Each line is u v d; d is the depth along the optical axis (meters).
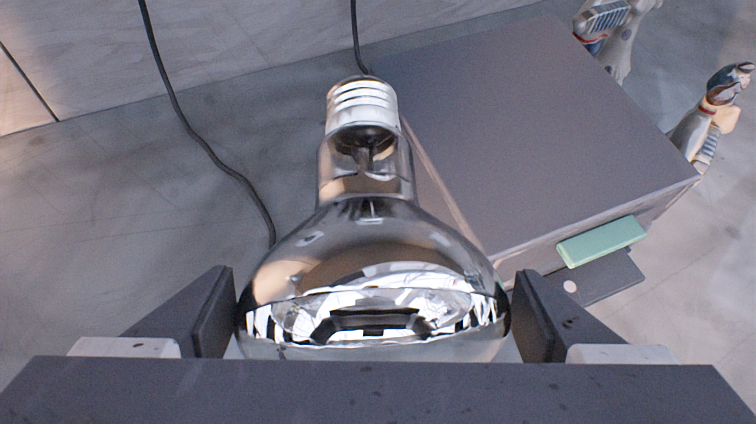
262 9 0.501
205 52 0.515
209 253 0.436
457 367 0.080
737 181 0.508
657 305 0.430
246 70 0.556
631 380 0.078
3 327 0.393
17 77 0.455
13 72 0.449
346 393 0.075
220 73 0.545
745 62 0.385
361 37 0.584
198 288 0.126
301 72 0.561
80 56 0.463
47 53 0.448
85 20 0.438
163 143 0.498
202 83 0.546
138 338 0.101
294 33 0.541
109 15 0.443
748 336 0.418
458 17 0.621
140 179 0.474
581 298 0.351
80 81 0.484
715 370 0.080
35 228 0.441
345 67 0.569
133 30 0.463
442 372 0.079
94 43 0.458
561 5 0.651
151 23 0.465
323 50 0.577
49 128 0.502
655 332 0.417
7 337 0.389
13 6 0.404
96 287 0.415
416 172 0.346
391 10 0.569
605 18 0.482
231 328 0.137
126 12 0.447
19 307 0.402
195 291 0.125
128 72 0.498
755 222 0.481
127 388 0.075
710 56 0.611
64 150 0.488
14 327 0.393
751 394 0.392
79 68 0.473
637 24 0.512
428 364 0.081
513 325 0.139
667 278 0.444
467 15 0.625
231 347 0.394
